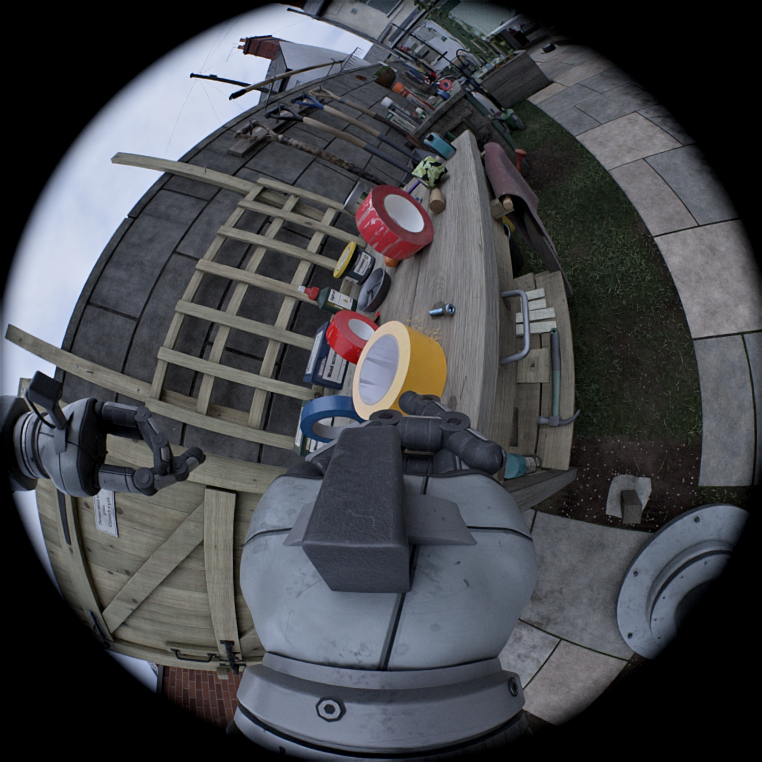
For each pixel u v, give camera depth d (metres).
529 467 0.476
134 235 0.314
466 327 0.211
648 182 0.309
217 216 0.468
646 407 0.406
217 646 0.314
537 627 0.383
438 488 0.054
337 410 0.253
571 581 0.399
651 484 0.324
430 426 0.099
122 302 0.319
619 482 0.419
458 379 0.204
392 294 0.376
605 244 0.572
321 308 0.484
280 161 0.571
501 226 0.330
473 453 0.079
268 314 0.570
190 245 0.429
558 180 0.765
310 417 0.257
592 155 0.530
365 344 0.296
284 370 0.590
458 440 0.088
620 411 0.486
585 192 0.618
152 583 0.272
